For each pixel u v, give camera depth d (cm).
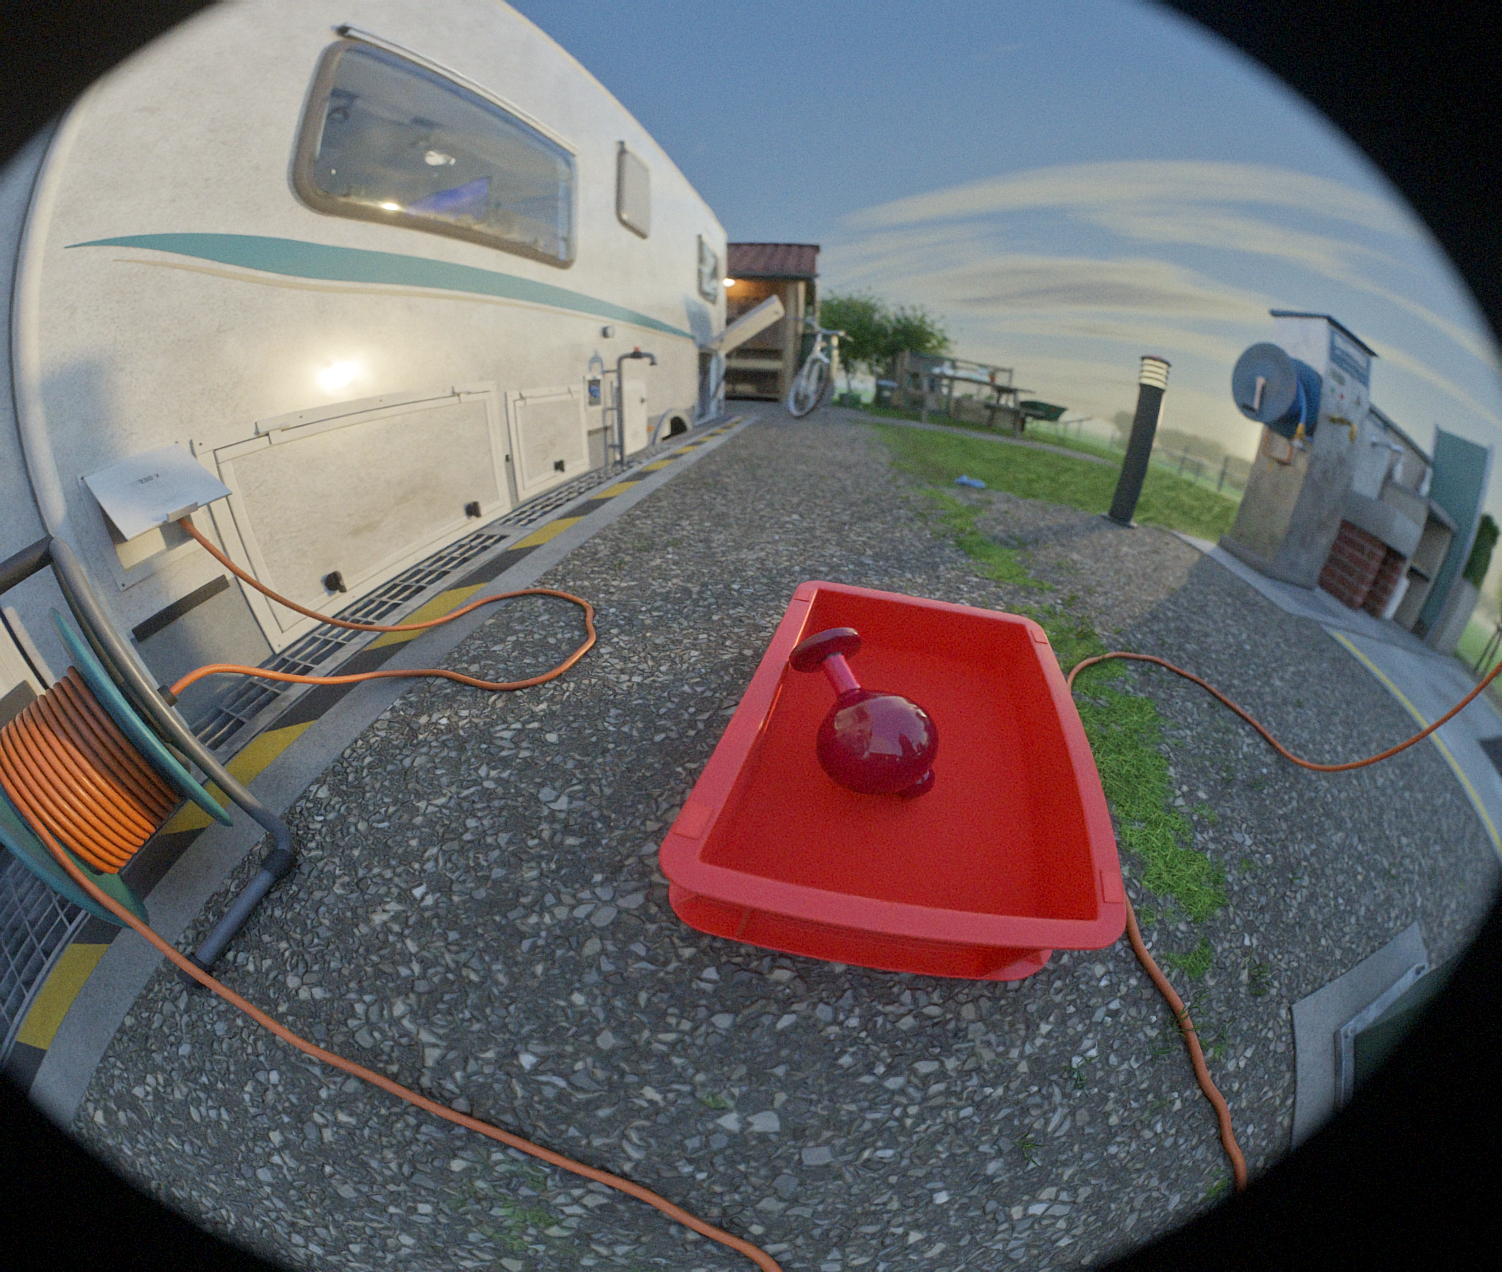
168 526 44.0
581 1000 25.1
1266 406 81.5
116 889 15.9
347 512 75.3
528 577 88.8
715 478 163.1
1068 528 131.7
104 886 14.2
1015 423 477.7
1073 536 123.6
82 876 10.9
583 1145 13.5
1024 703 48.5
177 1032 10.6
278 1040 15.2
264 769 41.9
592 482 160.9
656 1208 8.5
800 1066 19.9
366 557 82.5
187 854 28.5
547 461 143.7
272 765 42.7
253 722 48.7
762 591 83.7
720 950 29.5
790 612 57.2
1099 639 69.0
